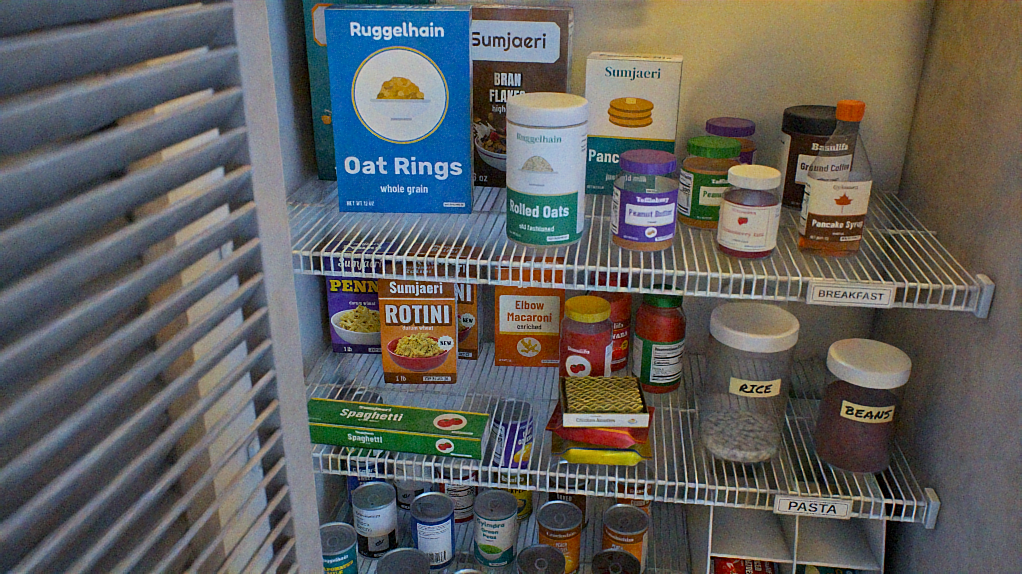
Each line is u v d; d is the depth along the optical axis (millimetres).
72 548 635
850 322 1472
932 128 1238
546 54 1260
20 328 586
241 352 1201
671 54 1334
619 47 1340
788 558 1260
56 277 495
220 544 1021
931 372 1189
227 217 667
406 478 1225
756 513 1379
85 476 556
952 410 1111
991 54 1055
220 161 675
